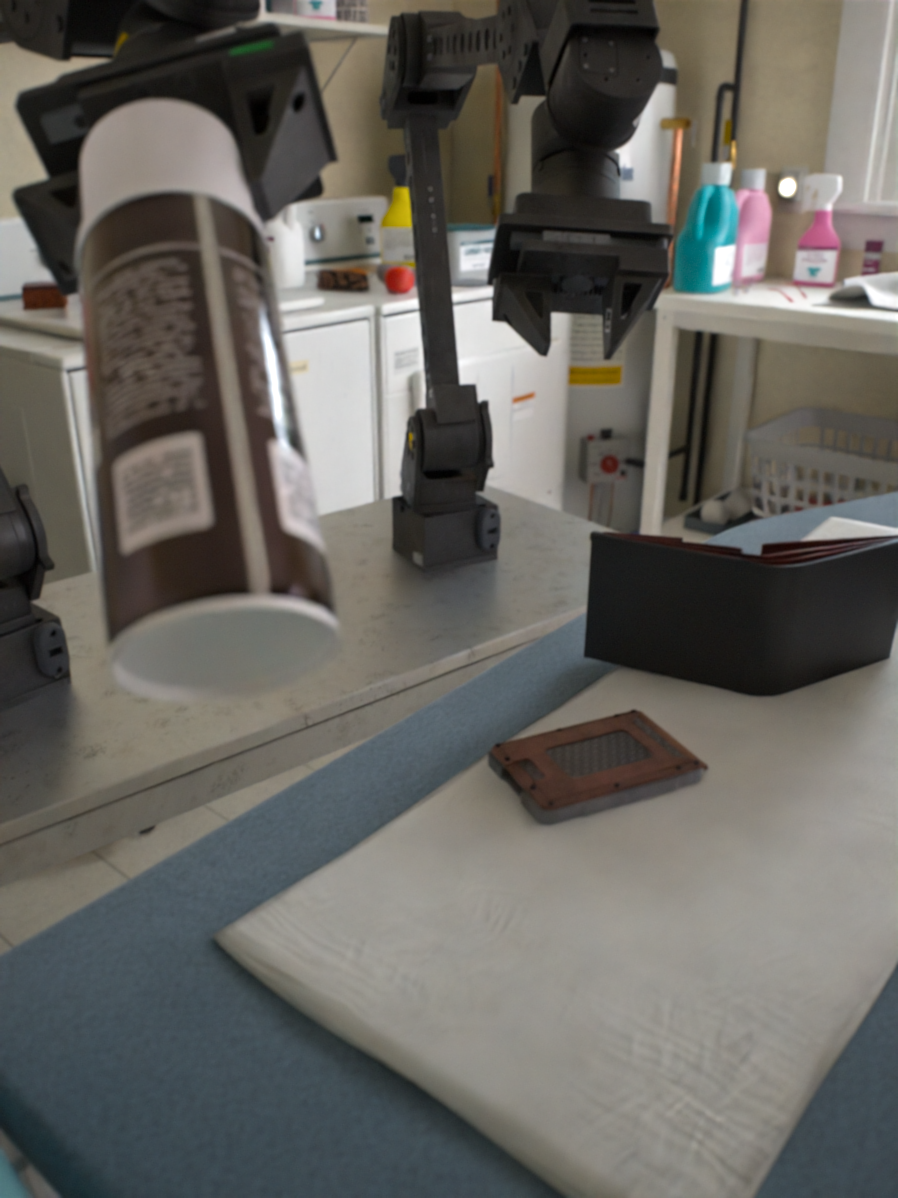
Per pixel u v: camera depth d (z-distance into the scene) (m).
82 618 1.026
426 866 0.486
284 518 0.276
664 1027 0.393
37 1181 1.000
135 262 0.302
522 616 1.032
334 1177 0.338
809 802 0.531
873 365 2.550
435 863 0.488
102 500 0.281
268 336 0.309
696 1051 0.382
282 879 0.480
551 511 1.328
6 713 0.853
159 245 0.304
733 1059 0.379
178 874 0.483
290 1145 0.349
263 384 0.295
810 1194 0.330
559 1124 0.353
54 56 0.458
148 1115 0.360
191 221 0.310
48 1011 0.404
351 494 2.061
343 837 0.510
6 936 1.658
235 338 0.296
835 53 2.363
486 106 3.037
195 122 0.337
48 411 1.558
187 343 0.288
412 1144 0.350
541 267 0.599
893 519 0.950
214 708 0.862
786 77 2.454
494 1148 0.348
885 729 0.597
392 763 0.572
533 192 0.594
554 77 0.602
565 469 2.748
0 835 0.712
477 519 1.141
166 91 0.362
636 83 0.559
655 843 0.501
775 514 2.369
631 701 0.631
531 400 2.385
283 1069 0.379
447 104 1.060
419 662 0.940
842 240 2.484
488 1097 0.364
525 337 0.618
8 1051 0.385
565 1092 0.366
